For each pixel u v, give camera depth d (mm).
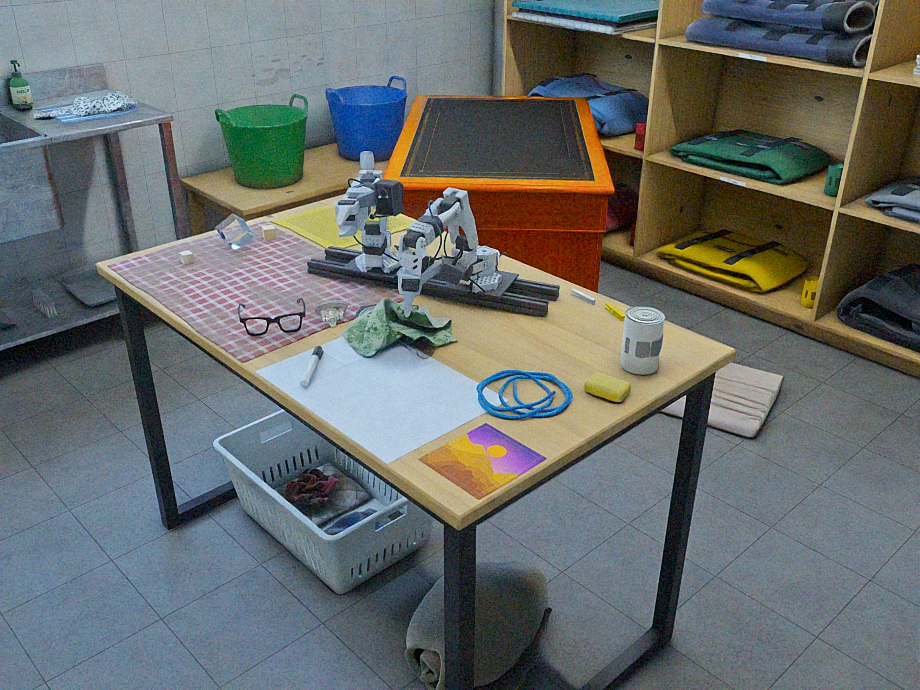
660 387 1725
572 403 1673
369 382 1736
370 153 4171
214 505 2714
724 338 3693
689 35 3630
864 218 3320
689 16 3802
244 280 2152
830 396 3297
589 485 2824
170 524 2623
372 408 1654
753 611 2354
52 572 2473
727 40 3514
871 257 3802
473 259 1968
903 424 3136
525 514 2699
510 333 1919
